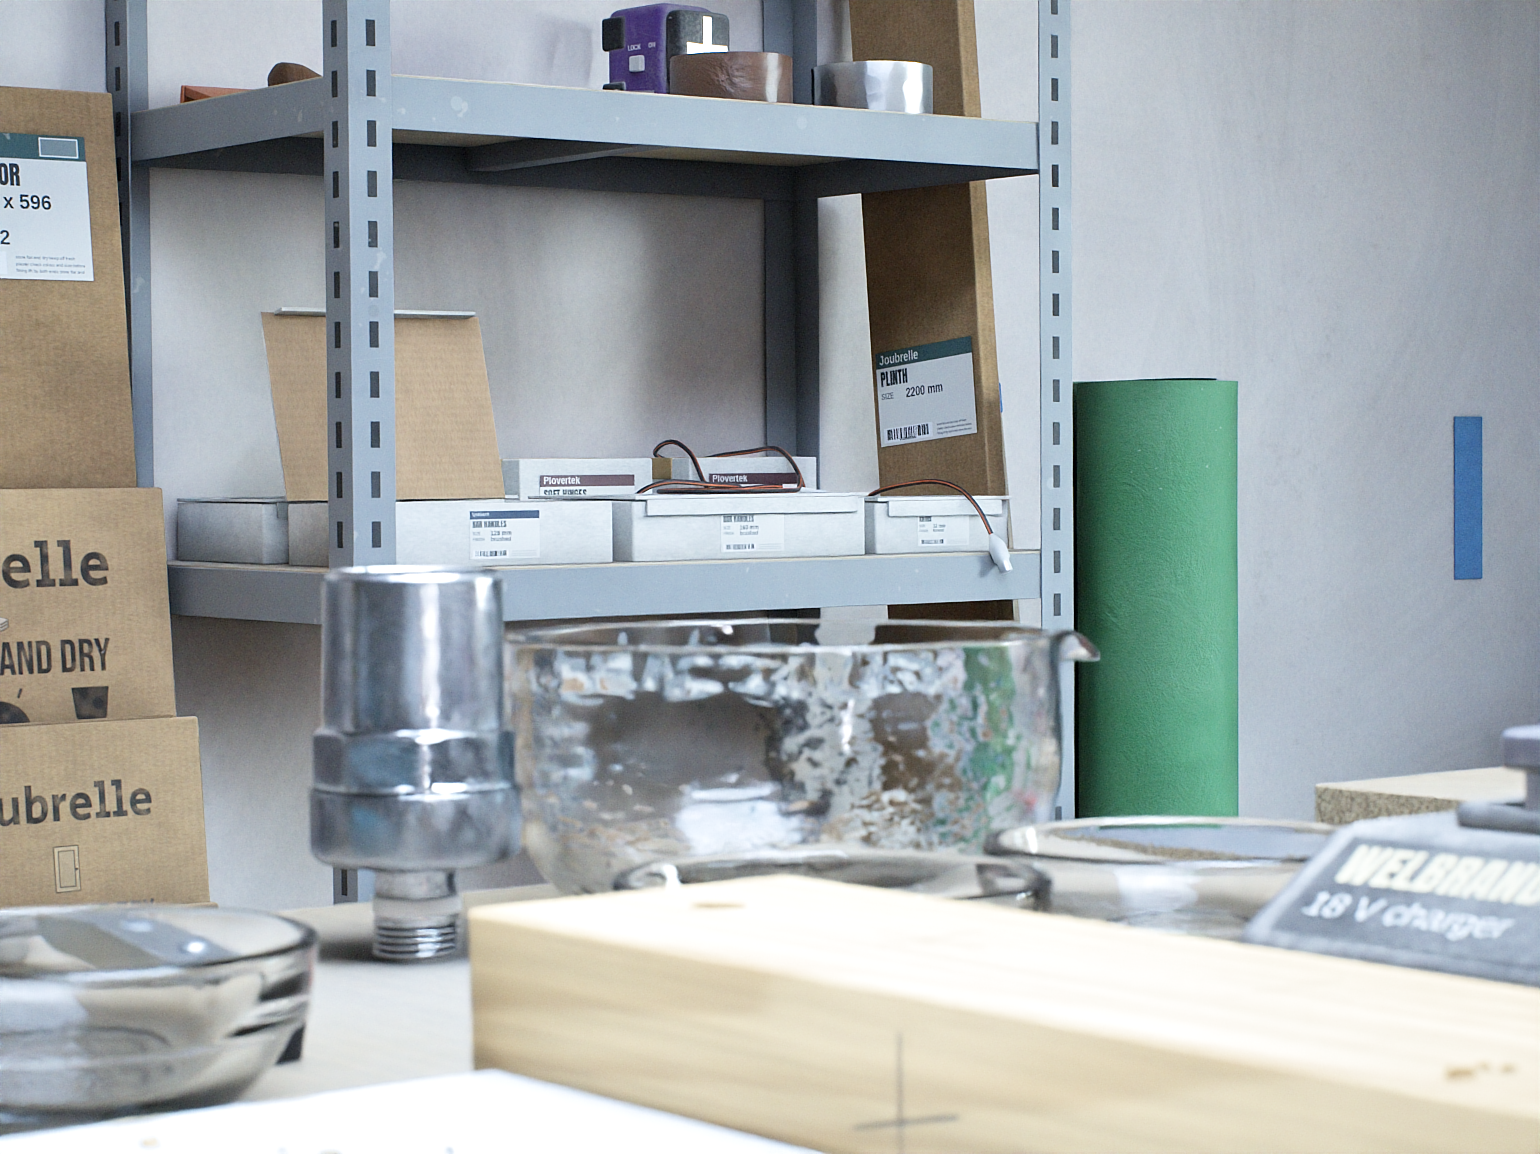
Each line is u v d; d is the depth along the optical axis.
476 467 2.818
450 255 3.050
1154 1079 0.436
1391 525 3.830
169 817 2.662
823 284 3.316
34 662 2.672
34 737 2.598
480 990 0.565
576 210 3.134
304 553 2.678
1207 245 3.640
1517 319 3.956
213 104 2.691
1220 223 3.651
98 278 2.769
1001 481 3.100
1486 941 0.563
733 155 3.151
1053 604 2.967
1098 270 3.542
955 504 2.933
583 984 0.540
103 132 2.783
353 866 0.786
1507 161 3.938
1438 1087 0.400
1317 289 3.746
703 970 0.514
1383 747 3.830
